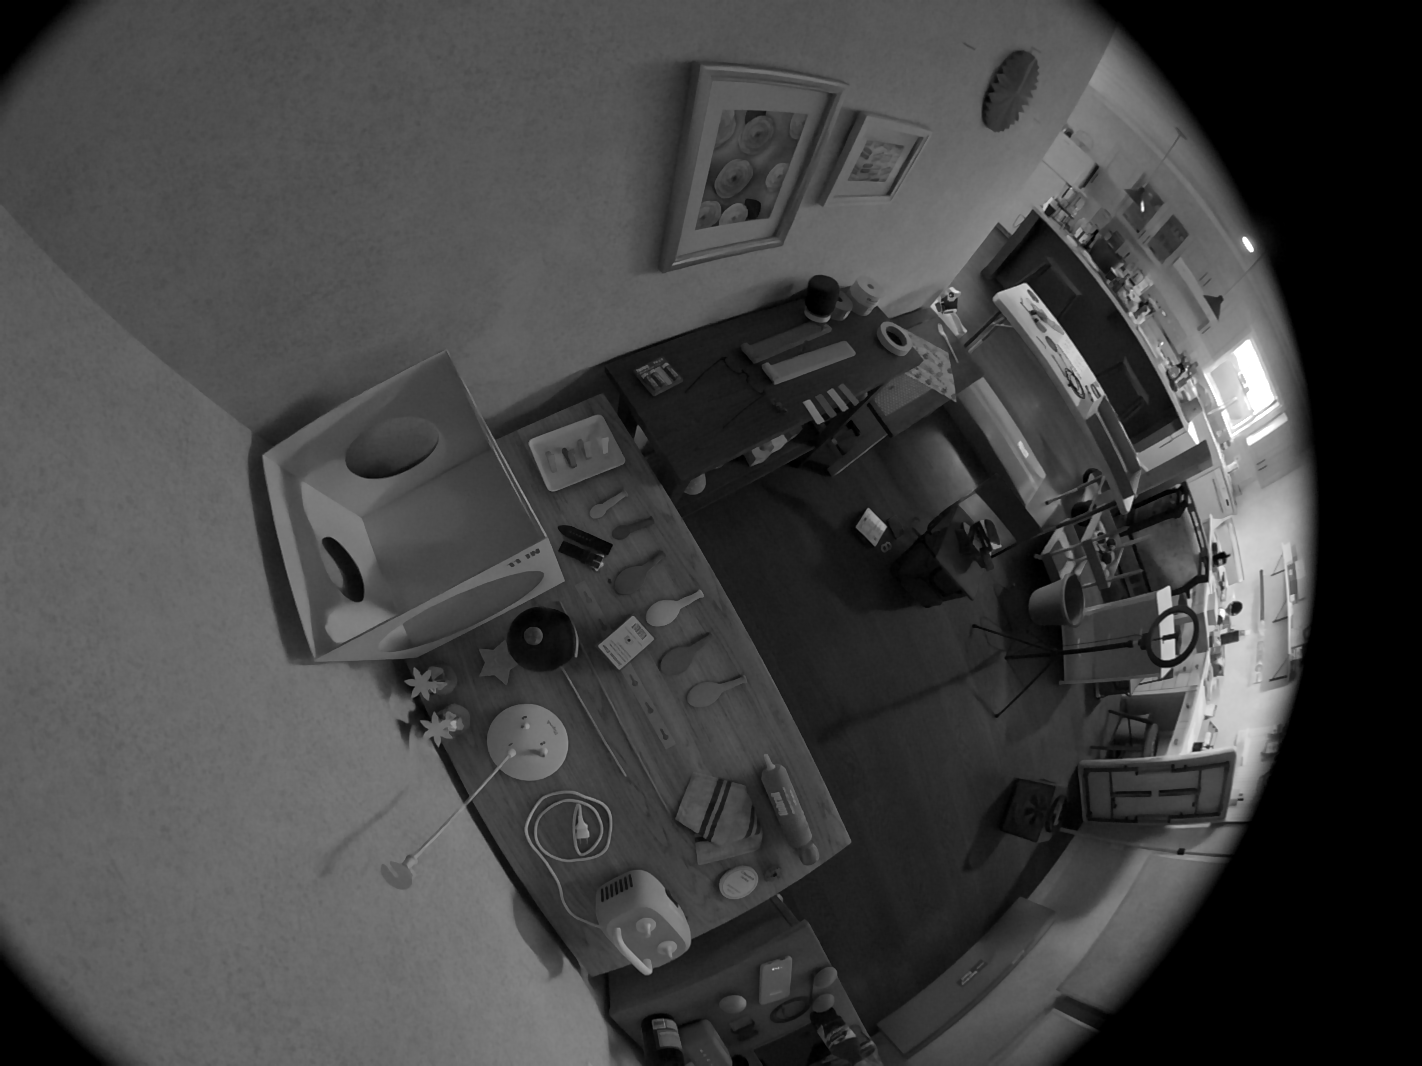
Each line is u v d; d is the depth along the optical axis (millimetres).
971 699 1317
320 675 485
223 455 458
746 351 873
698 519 1609
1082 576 1446
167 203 208
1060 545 1435
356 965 210
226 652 331
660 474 1452
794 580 1526
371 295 482
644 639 712
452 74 260
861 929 1006
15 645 95
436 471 831
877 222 761
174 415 364
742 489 1645
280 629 447
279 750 333
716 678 723
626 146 427
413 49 215
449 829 555
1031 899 797
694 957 554
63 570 161
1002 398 1826
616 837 633
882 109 412
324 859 288
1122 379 1422
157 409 332
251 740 302
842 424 1294
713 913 567
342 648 438
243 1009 84
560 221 515
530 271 582
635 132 409
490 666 726
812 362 891
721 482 1441
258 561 462
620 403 1008
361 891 299
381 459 829
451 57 240
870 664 1408
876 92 373
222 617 349
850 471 1666
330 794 366
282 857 242
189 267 286
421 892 383
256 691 348
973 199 737
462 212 435
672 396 860
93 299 217
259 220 300
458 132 330
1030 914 676
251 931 152
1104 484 1445
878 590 1500
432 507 829
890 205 704
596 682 726
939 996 634
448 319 595
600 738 694
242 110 182
